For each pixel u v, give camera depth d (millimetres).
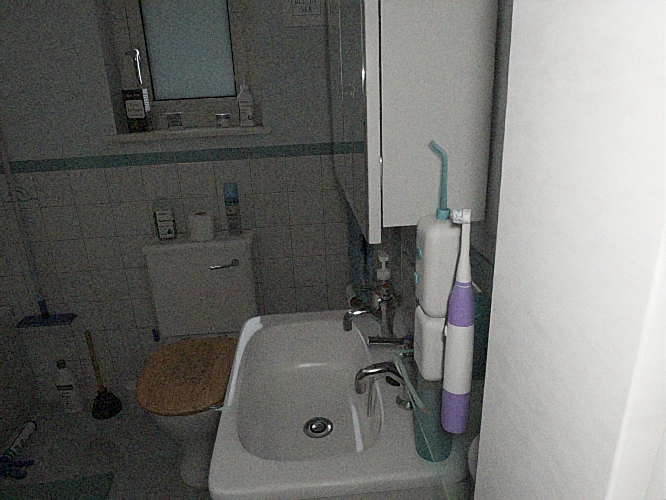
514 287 212
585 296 157
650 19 118
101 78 1787
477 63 537
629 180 131
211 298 1921
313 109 1890
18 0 1674
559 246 171
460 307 431
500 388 235
